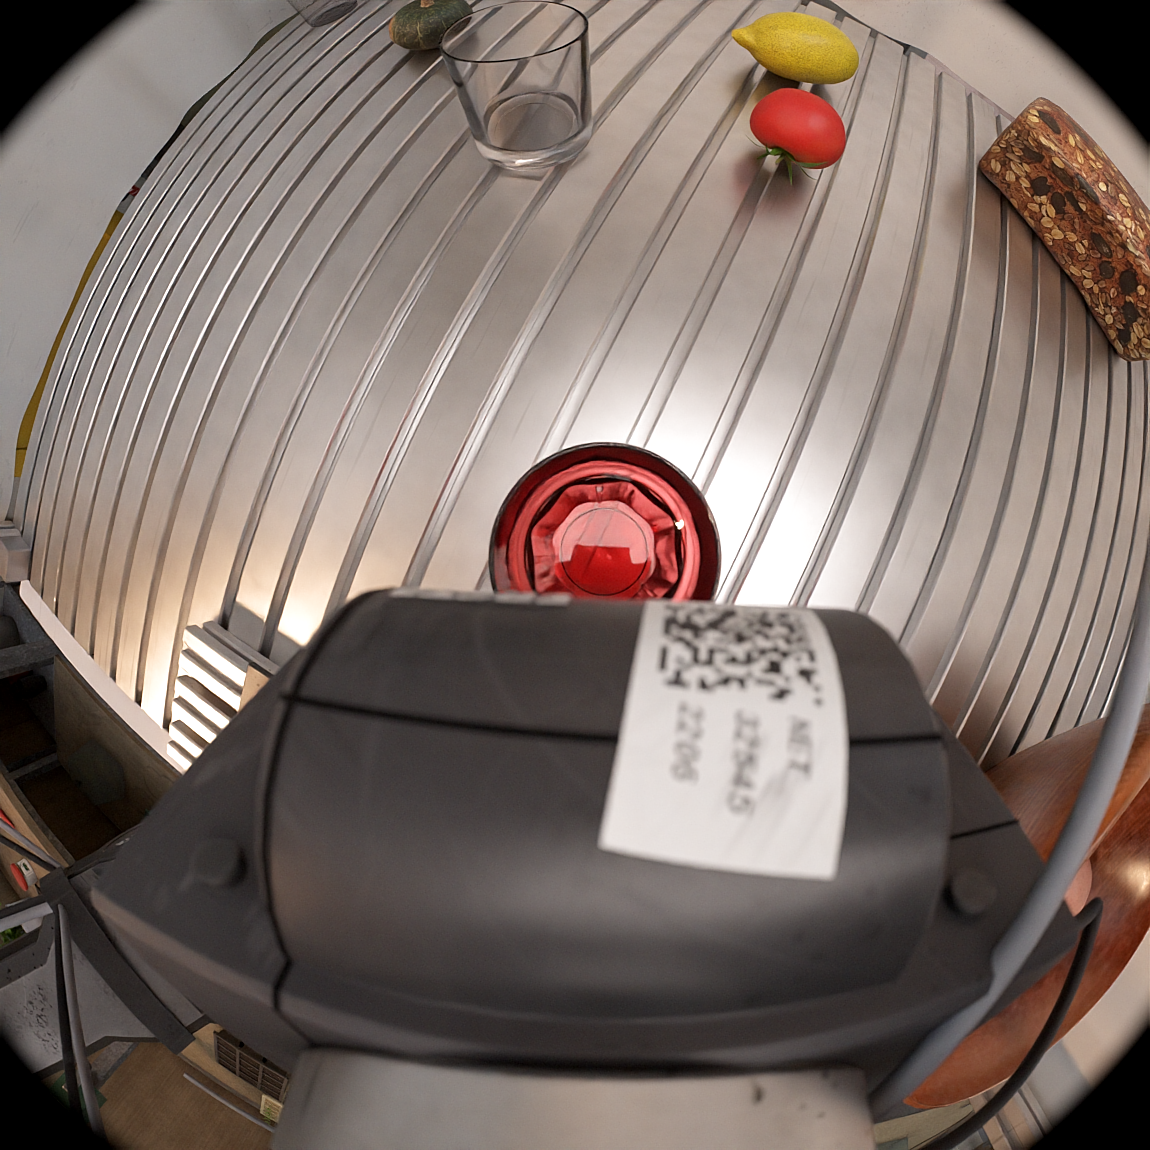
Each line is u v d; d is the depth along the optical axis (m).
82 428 0.289
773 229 0.247
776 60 0.198
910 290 0.252
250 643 0.292
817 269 0.248
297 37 0.238
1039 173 0.160
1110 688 0.258
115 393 0.283
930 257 0.239
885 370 0.263
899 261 0.242
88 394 0.286
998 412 0.247
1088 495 0.244
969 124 0.221
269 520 0.283
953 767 0.051
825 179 0.250
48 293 0.240
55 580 0.305
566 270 0.270
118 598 0.298
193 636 0.262
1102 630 0.252
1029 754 0.200
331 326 0.270
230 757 0.052
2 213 0.114
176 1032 0.091
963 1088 0.123
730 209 0.248
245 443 0.280
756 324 0.255
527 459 0.271
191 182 0.265
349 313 0.280
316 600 0.285
